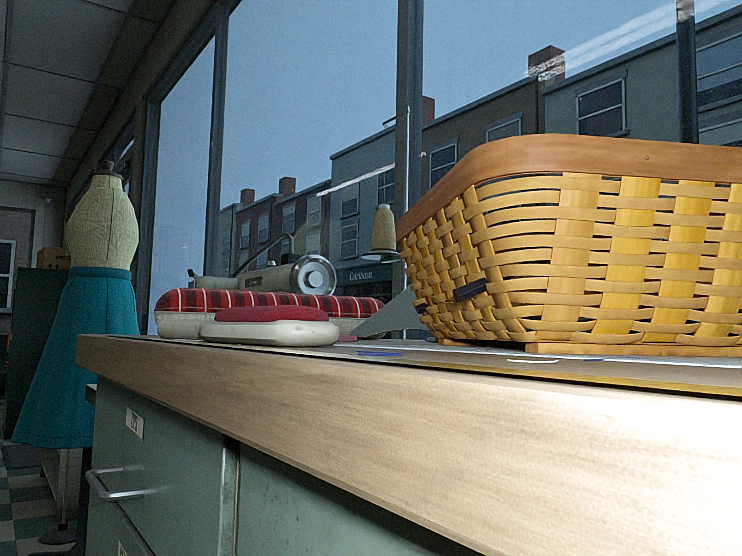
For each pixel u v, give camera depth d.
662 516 0.096
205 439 0.360
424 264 0.469
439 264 0.432
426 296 0.503
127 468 0.538
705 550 0.090
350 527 0.215
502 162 0.309
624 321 0.328
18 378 4.712
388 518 0.196
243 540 0.299
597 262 0.316
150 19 3.601
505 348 0.447
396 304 0.733
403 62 1.438
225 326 0.399
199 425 0.372
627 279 0.320
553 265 0.310
